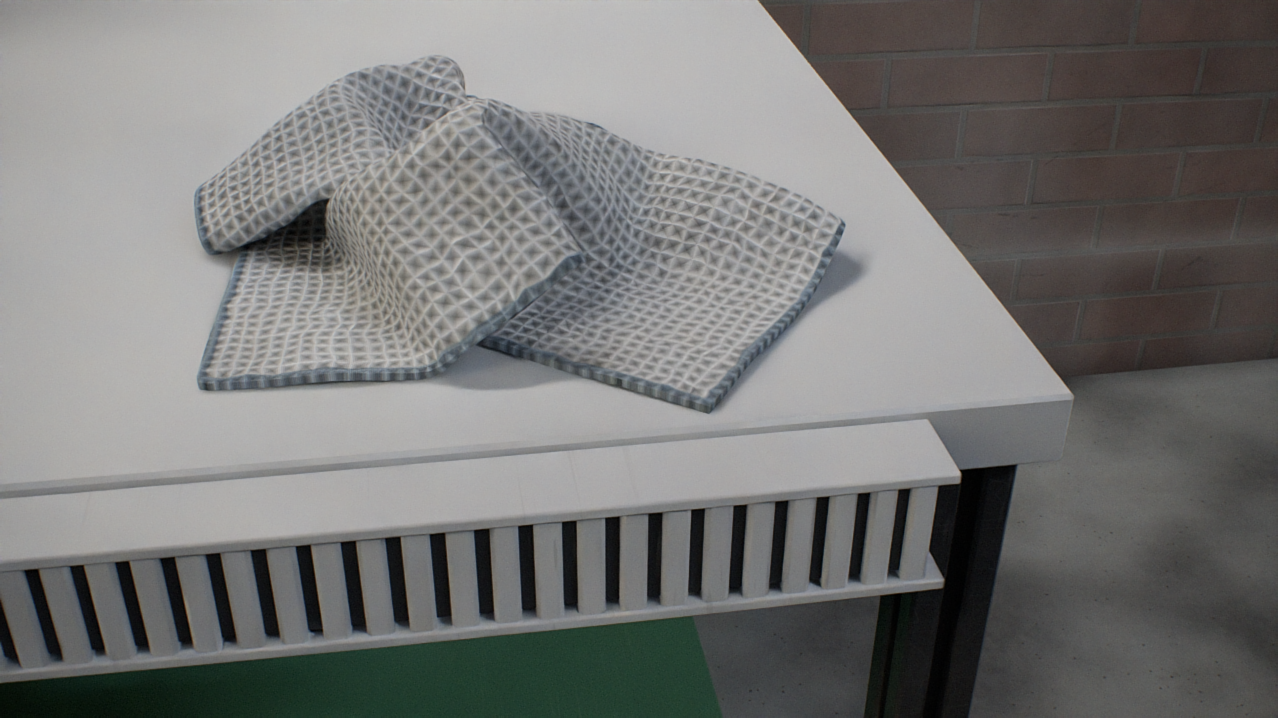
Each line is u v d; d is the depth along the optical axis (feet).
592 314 1.577
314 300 1.598
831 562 1.393
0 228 1.782
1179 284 5.976
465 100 1.774
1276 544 5.136
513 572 1.334
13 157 1.980
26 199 1.857
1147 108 5.503
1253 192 5.795
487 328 1.456
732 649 4.657
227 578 1.285
